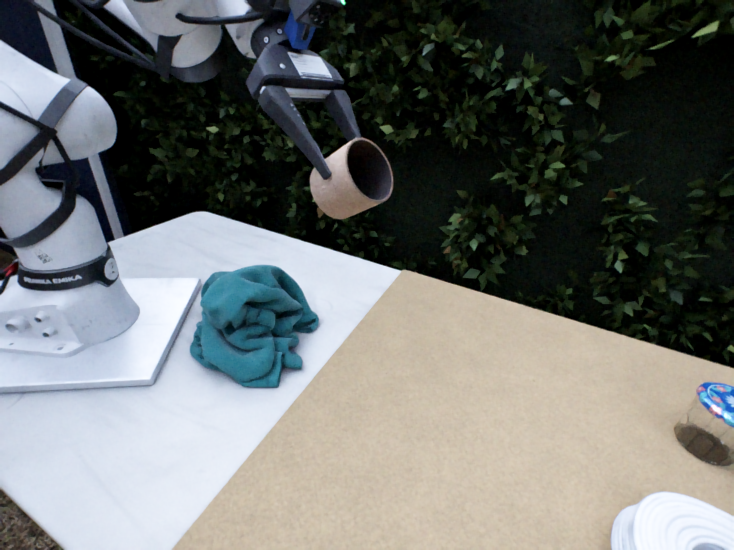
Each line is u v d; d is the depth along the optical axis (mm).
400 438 488
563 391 584
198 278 773
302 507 404
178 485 417
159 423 484
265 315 569
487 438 498
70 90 478
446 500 422
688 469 479
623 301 954
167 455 447
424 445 482
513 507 420
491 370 614
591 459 482
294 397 538
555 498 433
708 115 723
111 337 595
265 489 418
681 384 618
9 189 436
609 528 408
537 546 387
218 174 1328
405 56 856
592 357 662
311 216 1265
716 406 461
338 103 450
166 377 553
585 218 907
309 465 446
